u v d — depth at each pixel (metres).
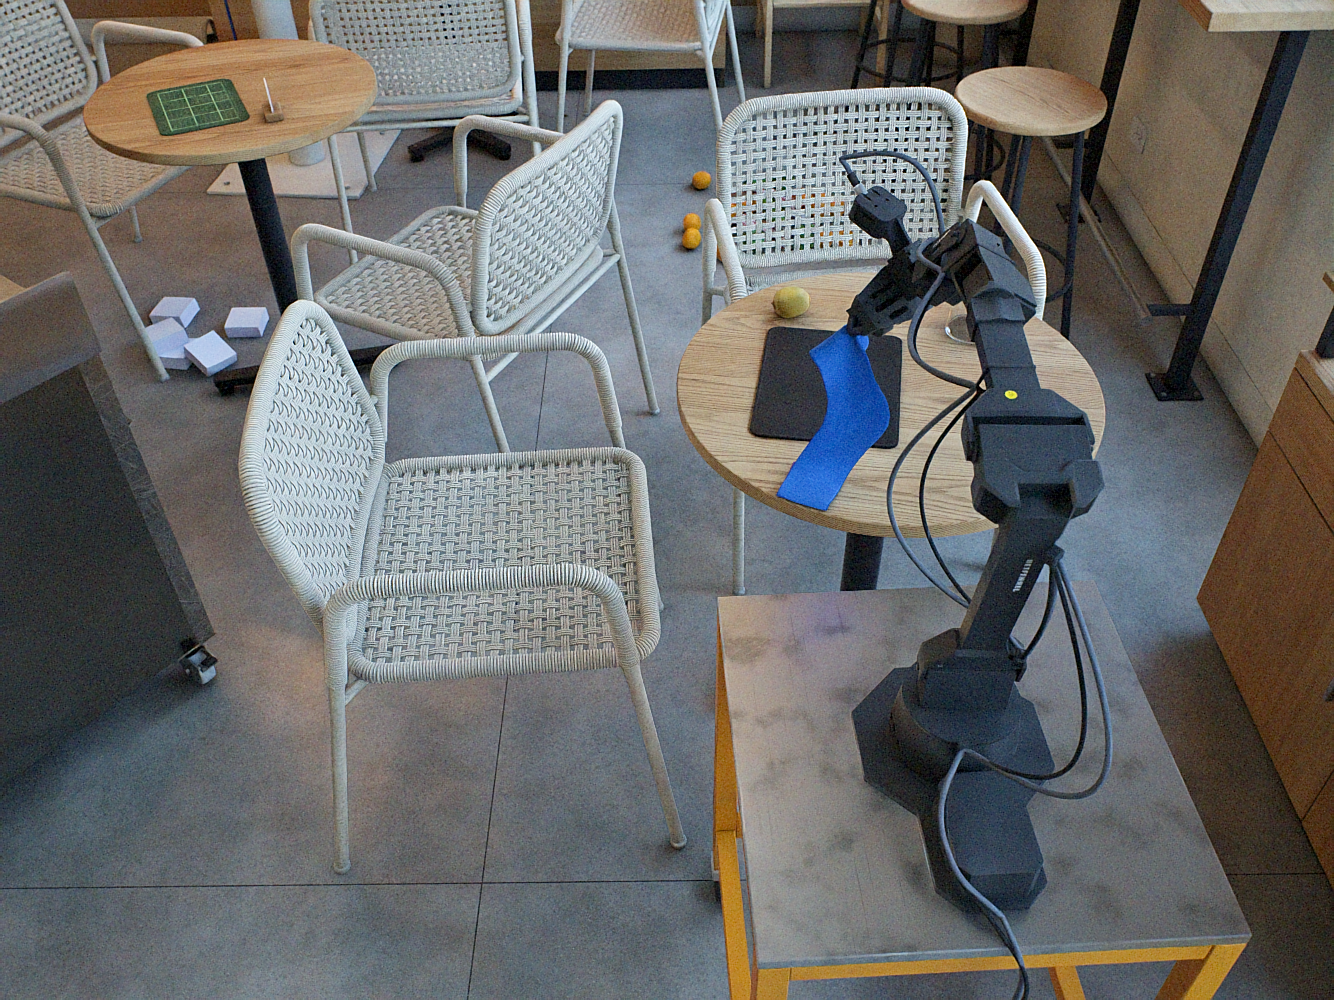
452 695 2.197
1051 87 2.625
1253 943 1.807
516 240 2.139
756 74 4.351
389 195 3.690
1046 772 1.233
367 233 3.511
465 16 2.892
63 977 1.801
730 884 1.673
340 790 1.774
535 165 2.054
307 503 1.643
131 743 2.128
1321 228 2.422
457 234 2.613
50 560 1.832
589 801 2.019
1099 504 2.559
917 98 2.265
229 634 2.321
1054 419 0.982
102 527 1.885
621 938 1.832
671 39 3.448
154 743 2.127
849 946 1.104
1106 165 3.600
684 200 3.630
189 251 3.450
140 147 2.272
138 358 3.042
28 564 1.804
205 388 2.939
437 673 1.663
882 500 1.473
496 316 2.223
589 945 1.824
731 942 1.608
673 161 3.831
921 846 1.181
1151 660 2.229
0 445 1.688
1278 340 2.601
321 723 2.153
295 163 3.830
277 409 1.616
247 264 3.388
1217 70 2.871
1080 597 1.431
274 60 2.590
